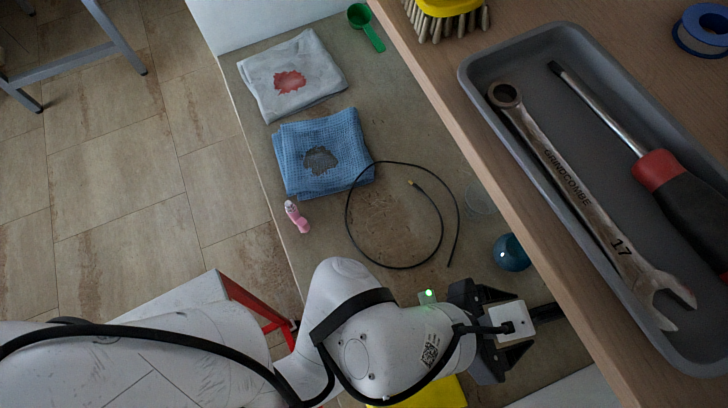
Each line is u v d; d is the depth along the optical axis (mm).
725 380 246
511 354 497
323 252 741
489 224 740
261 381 307
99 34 2289
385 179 795
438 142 821
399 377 351
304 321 432
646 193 297
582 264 283
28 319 1616
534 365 636
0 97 2142
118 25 2308
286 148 811
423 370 372
